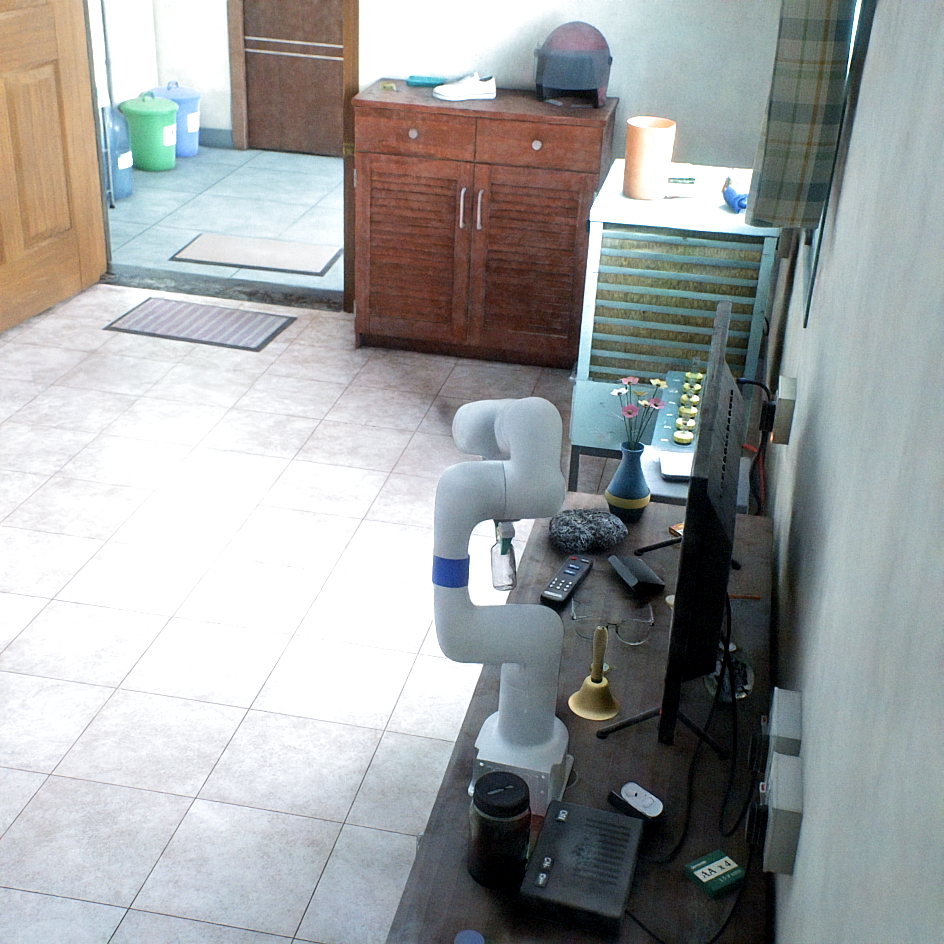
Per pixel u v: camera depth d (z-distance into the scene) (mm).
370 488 4039
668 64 4731
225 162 7282
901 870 942
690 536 1863
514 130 4548
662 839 1926
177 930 2488
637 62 4748
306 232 6262
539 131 4532
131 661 3212
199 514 3855
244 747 2946
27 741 2943
